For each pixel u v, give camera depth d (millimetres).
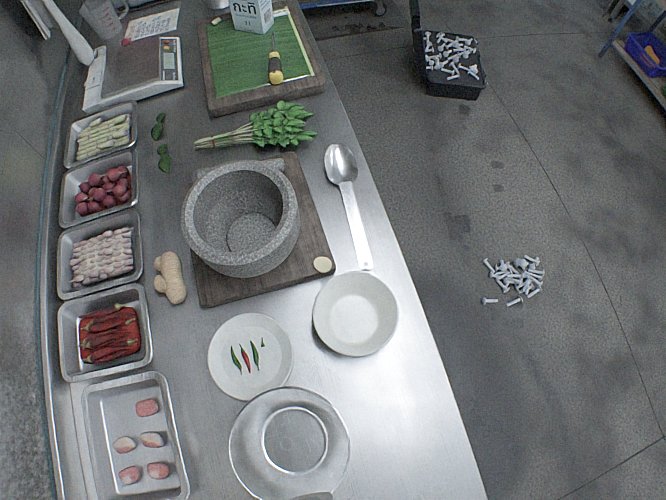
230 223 633
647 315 1427
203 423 563
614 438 1230
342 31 2090
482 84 1784
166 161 754
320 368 599
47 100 728
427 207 1638
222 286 623
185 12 980
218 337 606
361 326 622
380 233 692
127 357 598
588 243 1569
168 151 771
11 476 397
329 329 615
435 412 570
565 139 1805
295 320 630
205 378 592
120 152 725
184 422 563
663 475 1158
